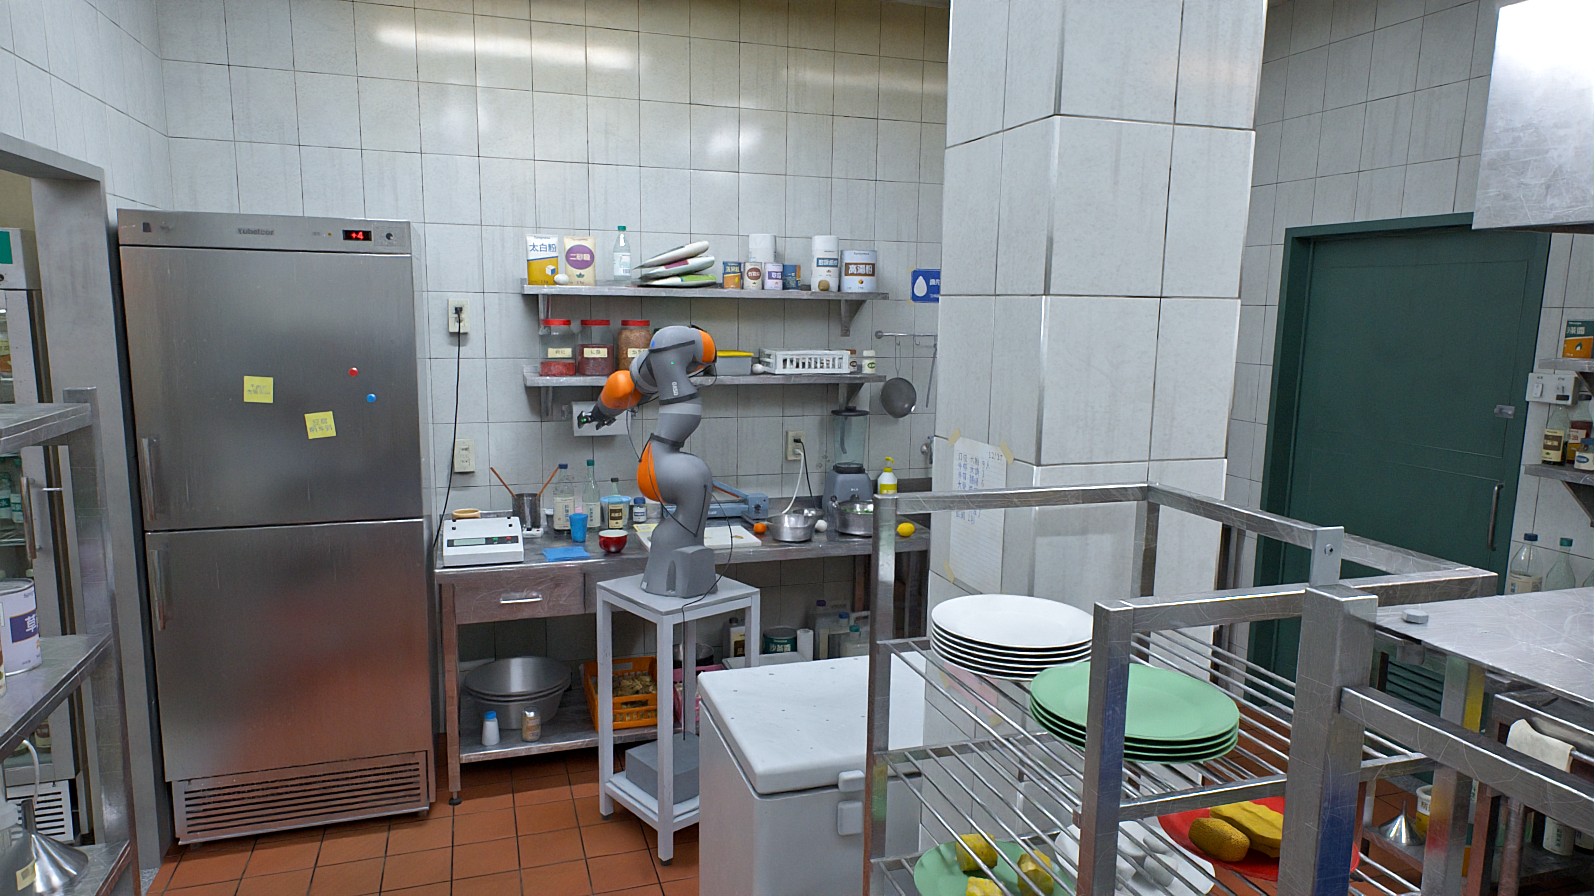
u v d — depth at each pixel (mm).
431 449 3877
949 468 1768
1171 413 1557
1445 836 1033
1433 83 3523
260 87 3518
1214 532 1619
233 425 2970
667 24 3914
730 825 2150
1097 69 1427
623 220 3973
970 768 1341
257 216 2911
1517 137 2304
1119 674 867
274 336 2968
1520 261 3365
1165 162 1485
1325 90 3955
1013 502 1393
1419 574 985
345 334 3027
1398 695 3885
